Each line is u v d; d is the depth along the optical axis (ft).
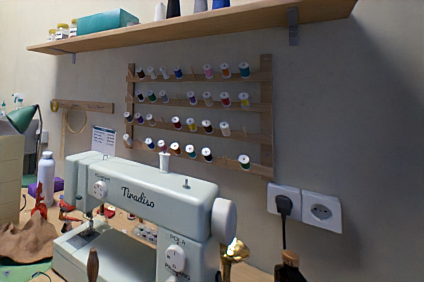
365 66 1.858
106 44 3.370
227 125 2.273
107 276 1.642
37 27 5.133
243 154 2.360
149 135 3.084
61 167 4.209
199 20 2.157
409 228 1.654
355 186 1.841
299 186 2.060
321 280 1.922
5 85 5.908
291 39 2.163
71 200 2.023
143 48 3.258
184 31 2.536
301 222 2.032
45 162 3.095
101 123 3.661
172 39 2.910
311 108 2.050
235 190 2.381
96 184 1.788
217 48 2.609
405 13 1.746
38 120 4.774
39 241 2.275
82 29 3.280
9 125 5.601
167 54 3.008
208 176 2.562
